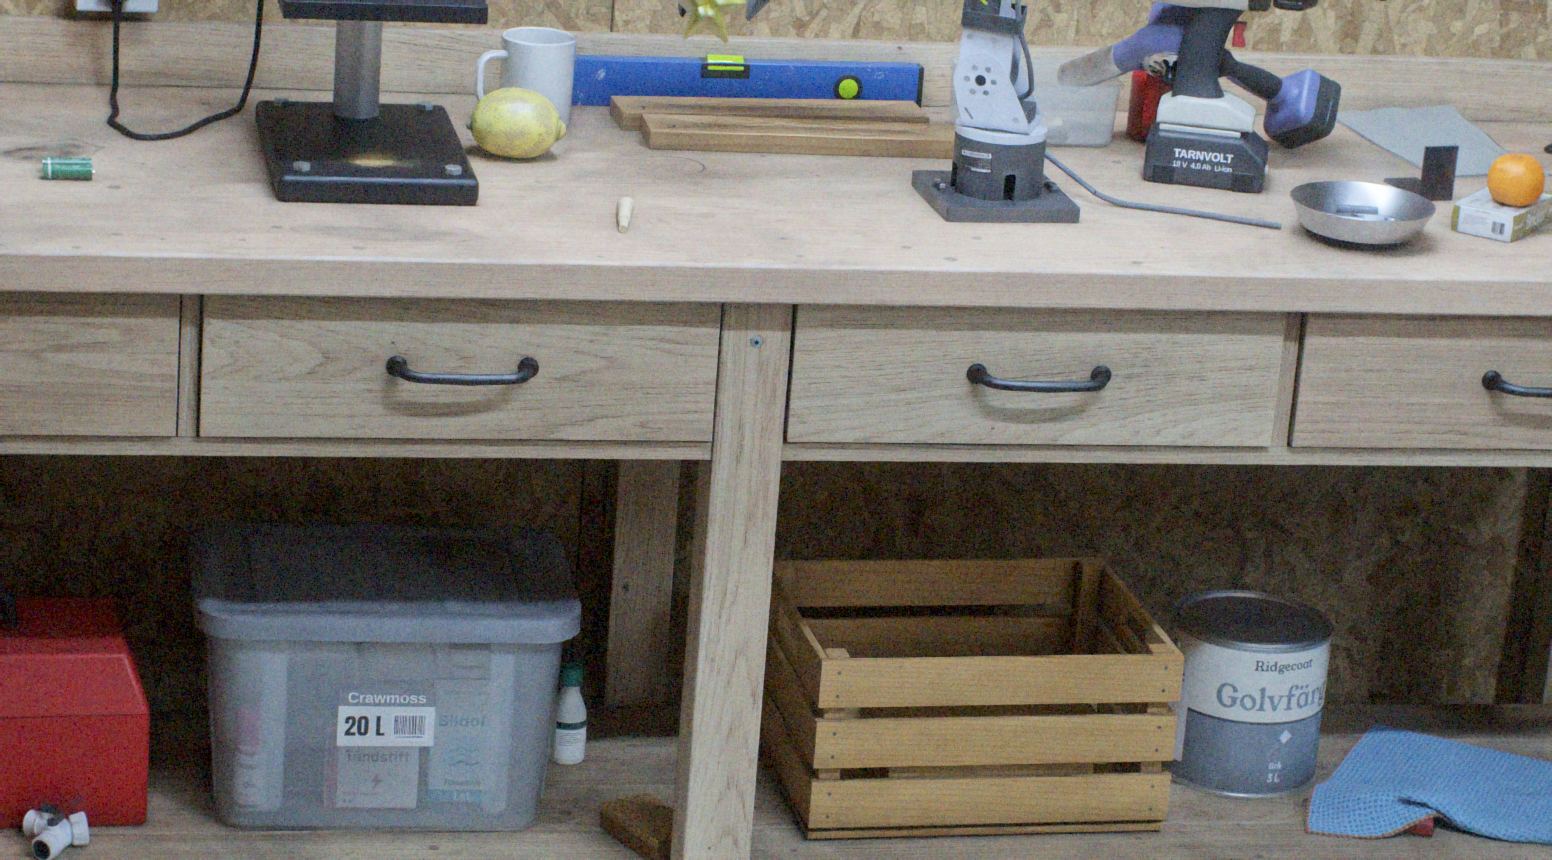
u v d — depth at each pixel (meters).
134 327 4.008
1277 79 4.588
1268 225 4.337
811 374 4.156
